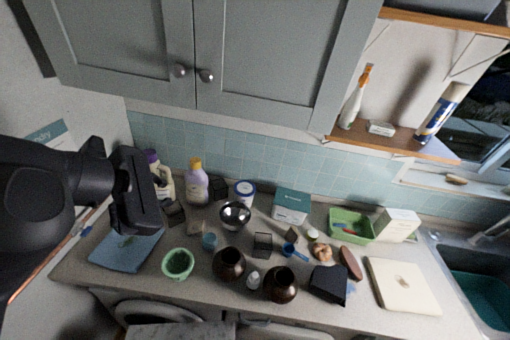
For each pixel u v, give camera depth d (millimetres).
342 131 784
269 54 521
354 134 780
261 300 790
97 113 841
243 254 830
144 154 496
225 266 759
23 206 238
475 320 851
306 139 1008
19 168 255
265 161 1103
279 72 545
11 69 551
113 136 956
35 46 594
